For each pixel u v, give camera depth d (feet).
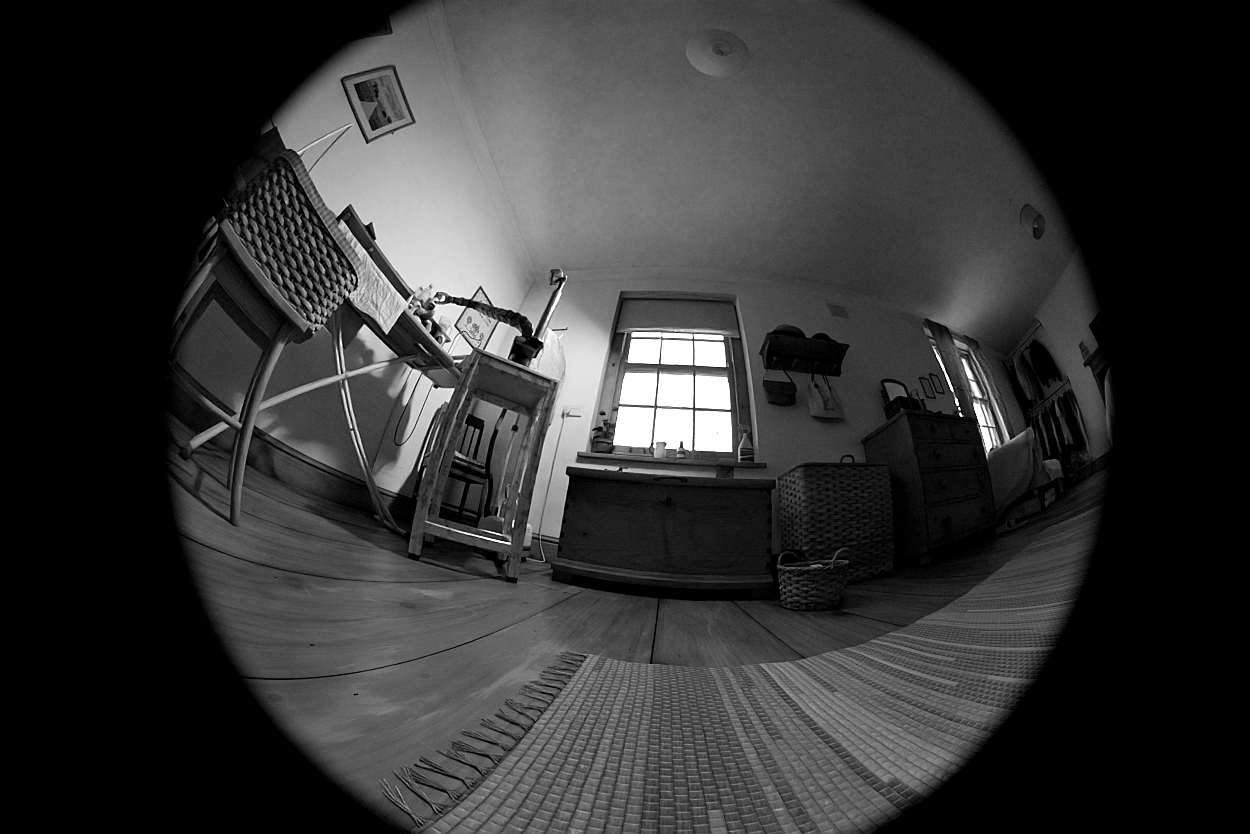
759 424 5.452
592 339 6.956
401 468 4.019
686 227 6.391
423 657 0.589
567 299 7.889
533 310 7.861
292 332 0.732
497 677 0.681
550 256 7.624
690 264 7.559
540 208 5.992
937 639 0.492
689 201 5.629
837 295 7.107
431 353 3.285
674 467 5.245
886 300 6.609
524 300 8.198
